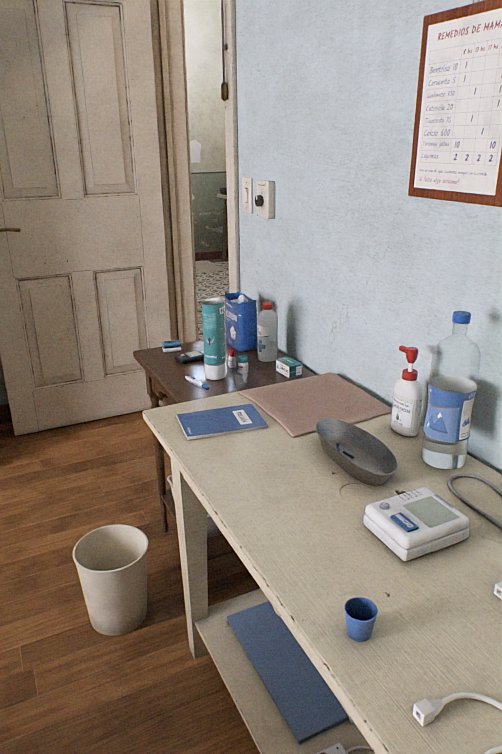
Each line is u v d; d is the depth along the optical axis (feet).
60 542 7.067
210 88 21.211
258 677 4.738
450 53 3.594
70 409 9.806
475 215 3.703
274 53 5.548
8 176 8.272
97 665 5.409
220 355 5.547
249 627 5.164
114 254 9.256
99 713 4.957
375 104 4.378
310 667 4.769
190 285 10.165
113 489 8.124
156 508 7.697
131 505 7.765
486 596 2.780
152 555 6.829
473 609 2.705
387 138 4.323
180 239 9.808
